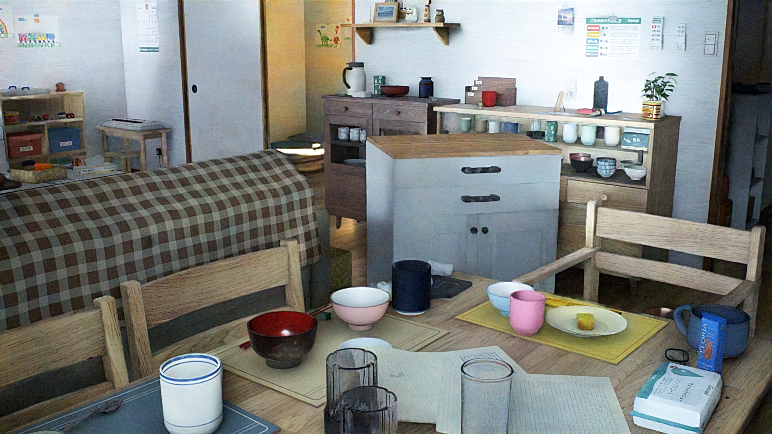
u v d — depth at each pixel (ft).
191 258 8.320
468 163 10.569
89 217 7.534
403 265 5.091
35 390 7.306
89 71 21.407
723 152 12.275
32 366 3.997
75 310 7.248
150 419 3.571
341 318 4.617
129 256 7.744
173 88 20.931
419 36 15.447
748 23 17.848
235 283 5.227
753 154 15.815
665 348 4.417
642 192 11.679
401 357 4.215
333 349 4.389
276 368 4.130
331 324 4.768
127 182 8.186
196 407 3.343
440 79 15.322
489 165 10.644
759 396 3.830
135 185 8.215
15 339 3.902
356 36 16.485
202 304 5.035
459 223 10.743
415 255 10.710
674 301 12.027
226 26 19.207
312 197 9.767
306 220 9.710
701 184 12.446
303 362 4.213
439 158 10.464
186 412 3.338
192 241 8.346
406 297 4.899
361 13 16.280
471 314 4.938
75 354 4.170
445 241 10.760
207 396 3.363
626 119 11.847
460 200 10.670
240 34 18.931
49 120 19.817
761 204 17.411
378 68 16.269
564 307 4.896
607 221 6.662
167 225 8.085
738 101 15.774
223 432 3.460
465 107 13.682
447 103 14.715
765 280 13.033
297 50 27.796
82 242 7.317
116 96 22.216
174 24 20.390
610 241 12.166
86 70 21.328
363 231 16.347
